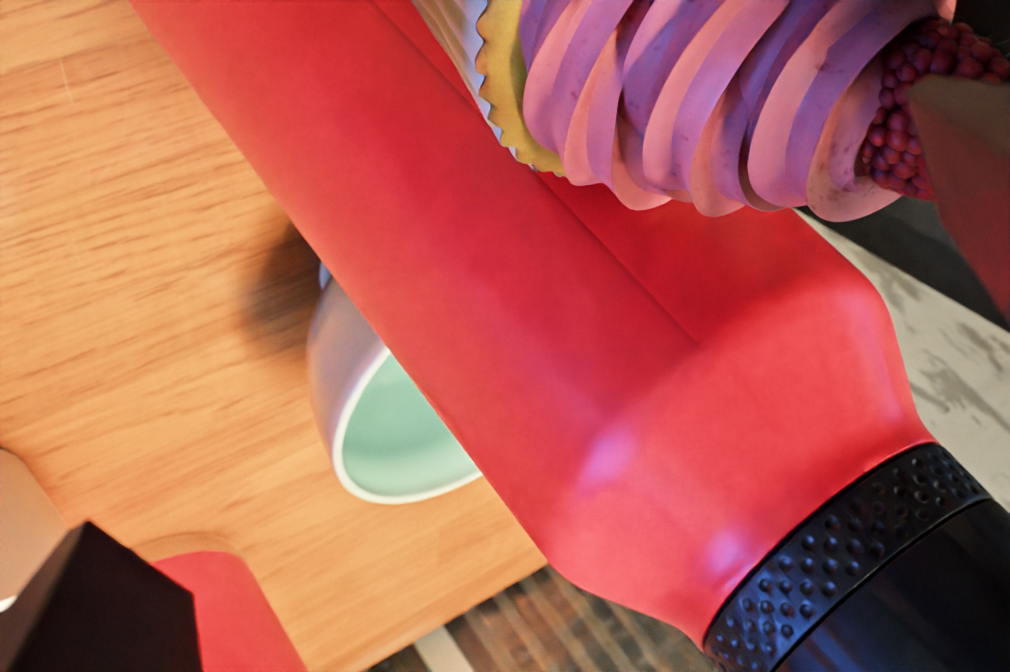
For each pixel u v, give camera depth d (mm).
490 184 190
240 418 436
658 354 169
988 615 154
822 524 163
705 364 167
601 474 172
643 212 181
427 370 202
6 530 338
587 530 178
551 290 179
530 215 185
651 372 169
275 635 459
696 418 167
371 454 404
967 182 55
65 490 406
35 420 372
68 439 388
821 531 163
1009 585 157
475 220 189
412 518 581
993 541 162
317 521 526
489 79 142
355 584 596
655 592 181
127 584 69
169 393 402
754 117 132
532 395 180
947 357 893
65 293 342
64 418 379
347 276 218
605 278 176
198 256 363
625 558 178
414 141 199
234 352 407
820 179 133
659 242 177
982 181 52
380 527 567
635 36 130
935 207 802
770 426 167
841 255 189
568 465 176
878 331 181
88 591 65
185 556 459
